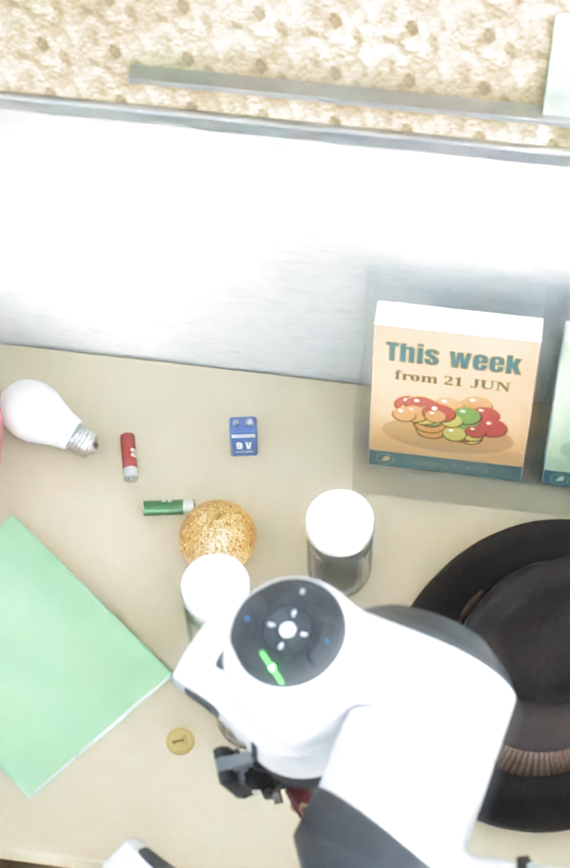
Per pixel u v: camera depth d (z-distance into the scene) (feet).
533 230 5.958
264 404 6.700
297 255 6.224
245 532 6.341
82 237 6.306
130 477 6.524
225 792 6.002
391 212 5.984
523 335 5.972
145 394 6.728
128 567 6.395
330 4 5.217
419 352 6.079
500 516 6.467
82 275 6.475
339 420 6.663
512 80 5.354
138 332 6.699
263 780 4.900
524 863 3.907
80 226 6.260
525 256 6.066
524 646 5.843
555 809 5.939
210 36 5.381
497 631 5.901
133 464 6.538
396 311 6.025
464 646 4.095
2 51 5.549
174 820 5.960
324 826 3.970
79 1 5.342
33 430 6.511
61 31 5.448
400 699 4.019
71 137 5.908
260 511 6.491
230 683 4.102
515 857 5.884
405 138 5.581
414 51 5.316
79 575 6.383
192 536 6.328
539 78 5.333
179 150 5.886
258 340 6.637
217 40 5.390
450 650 4.078
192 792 6.004
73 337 6.779
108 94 5.635
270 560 6.399
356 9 5.218
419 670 4.036
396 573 6.368
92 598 6.305
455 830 3.994
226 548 6.302
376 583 6.351
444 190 5.864
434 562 6.386
